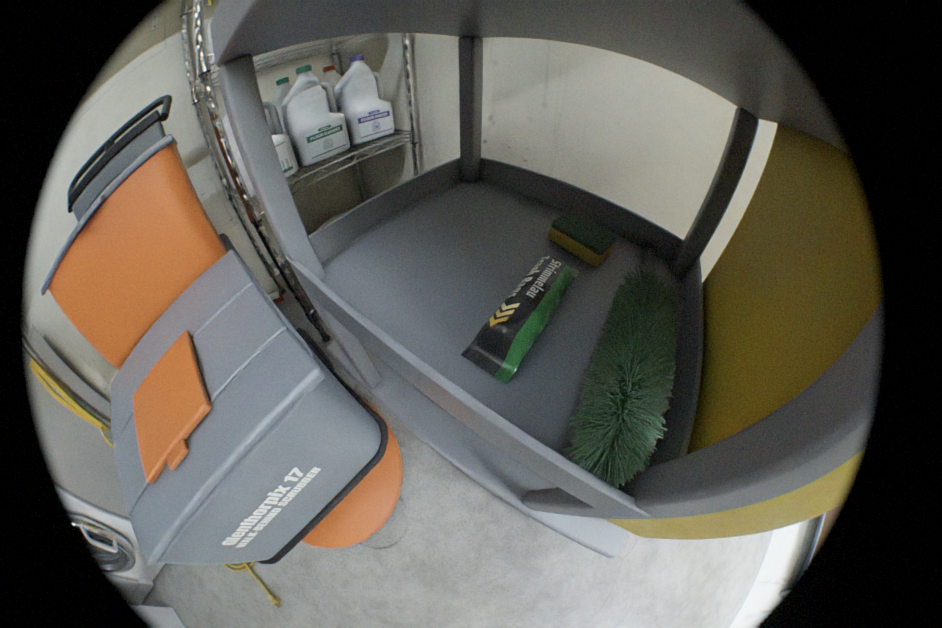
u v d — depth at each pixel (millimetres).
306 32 119
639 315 211
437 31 236
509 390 251
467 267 359
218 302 271
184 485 128
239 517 174
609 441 150
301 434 222
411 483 627
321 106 489
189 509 116
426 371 208
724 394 145
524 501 438
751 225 162
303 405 210
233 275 303
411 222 433
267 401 193
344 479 353
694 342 224
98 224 102
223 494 149
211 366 212
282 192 240
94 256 112
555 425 227
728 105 186
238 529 176
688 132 304
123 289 186
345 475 349
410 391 628
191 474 137
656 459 180
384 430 431
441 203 472
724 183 203
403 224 430
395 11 123
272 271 934
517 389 252
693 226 290
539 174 447
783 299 92
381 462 567
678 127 314
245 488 174
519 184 491
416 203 472
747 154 145
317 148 564
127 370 194
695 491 81
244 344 230
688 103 258
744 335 144
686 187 389
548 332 291
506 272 352
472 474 508
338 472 325
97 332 143
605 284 338
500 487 486
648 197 476
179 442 146
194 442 158
